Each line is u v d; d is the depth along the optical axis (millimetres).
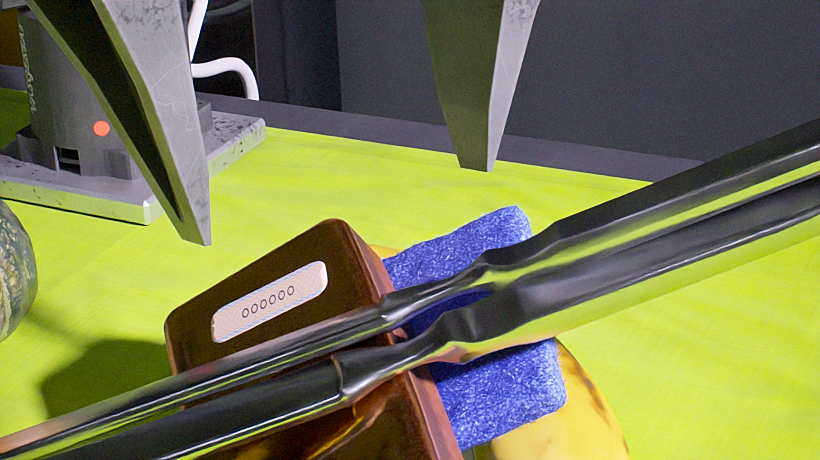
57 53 568
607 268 369
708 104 1329
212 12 2122
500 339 365
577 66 1367
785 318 492
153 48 318
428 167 606
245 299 416
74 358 483
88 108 574
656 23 1324
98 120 575
